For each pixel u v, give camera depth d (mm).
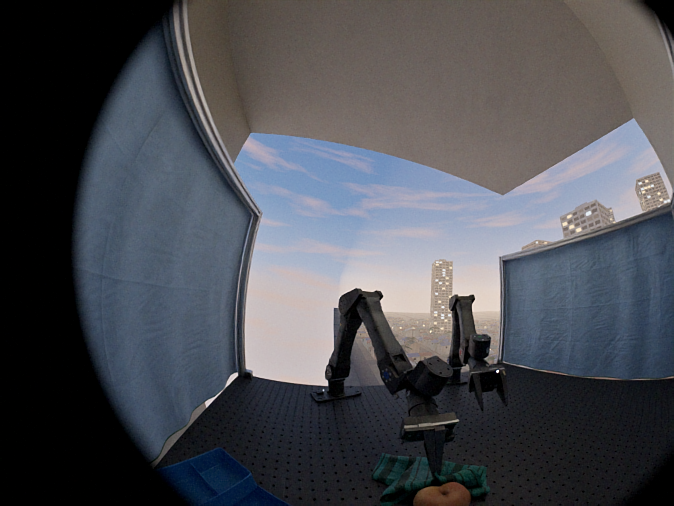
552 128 1072
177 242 201
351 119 1247
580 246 684
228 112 752
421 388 310
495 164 1655
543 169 1572
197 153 210
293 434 270
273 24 382
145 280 106
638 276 390
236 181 381
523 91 856
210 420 157
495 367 441
